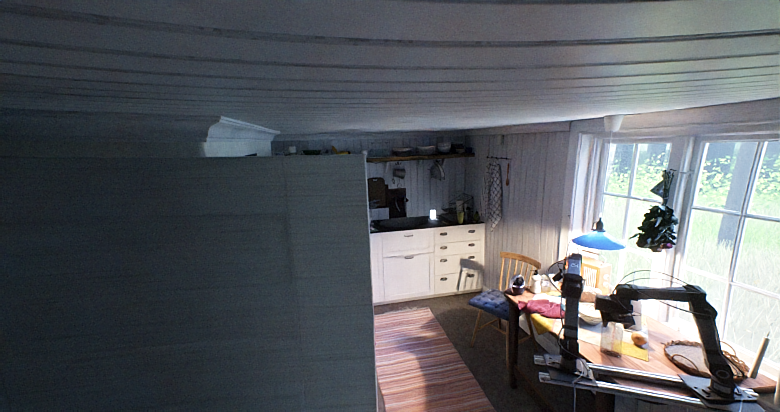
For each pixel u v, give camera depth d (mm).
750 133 1772
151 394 892
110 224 807
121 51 304
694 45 358
